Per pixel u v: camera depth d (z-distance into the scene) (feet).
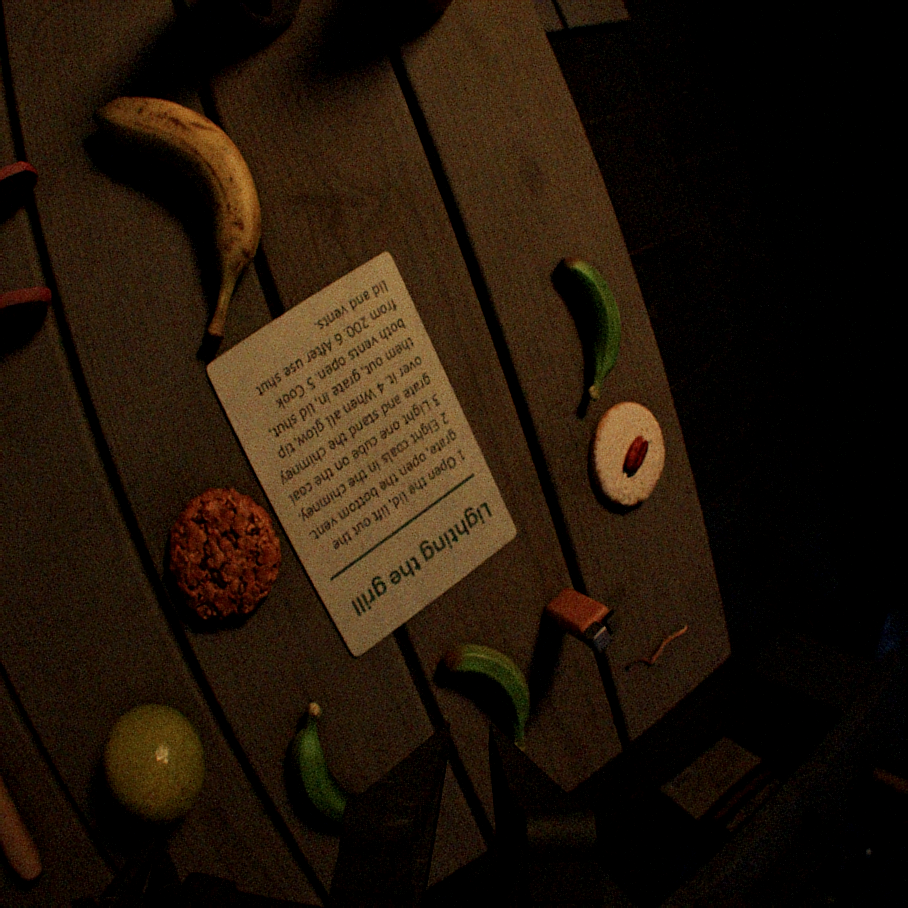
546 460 1.530
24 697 1.129
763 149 4.892
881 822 3.265
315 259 1.323
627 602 1.630
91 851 1.182
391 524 1.399
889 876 5.630
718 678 4.933
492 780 0.659
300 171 1.300
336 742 1.383
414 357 1.400
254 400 1.288
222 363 1.262
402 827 0.461
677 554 1.681
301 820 1.360
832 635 5.220
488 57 1.434
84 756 1.180
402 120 1.370
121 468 1.204
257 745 1.321
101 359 1.179
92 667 1.189
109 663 1.203
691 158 4.630
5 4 1.006
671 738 4.786
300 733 1.311
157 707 1.140
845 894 5.608
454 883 4.185
